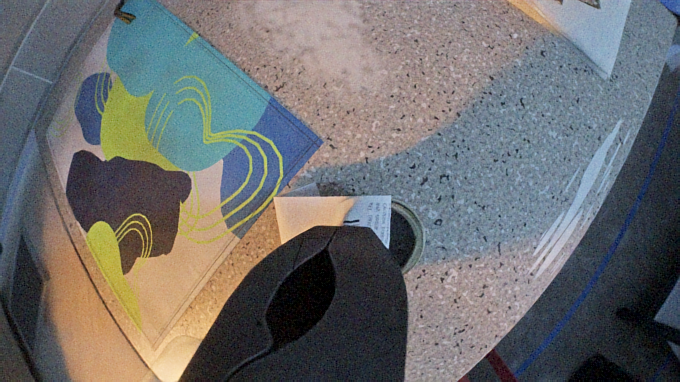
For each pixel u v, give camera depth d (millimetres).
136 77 235
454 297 176
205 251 205
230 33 220
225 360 68
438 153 186
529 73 179
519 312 167
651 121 904
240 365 67
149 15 244
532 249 170
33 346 245
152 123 224
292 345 73
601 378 716
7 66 197
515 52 181
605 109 166
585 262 935
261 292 93
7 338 236
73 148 248
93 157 238
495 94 182
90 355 224
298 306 110
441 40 191
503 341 969
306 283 113
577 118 170
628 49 163
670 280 682
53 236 245
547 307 950
